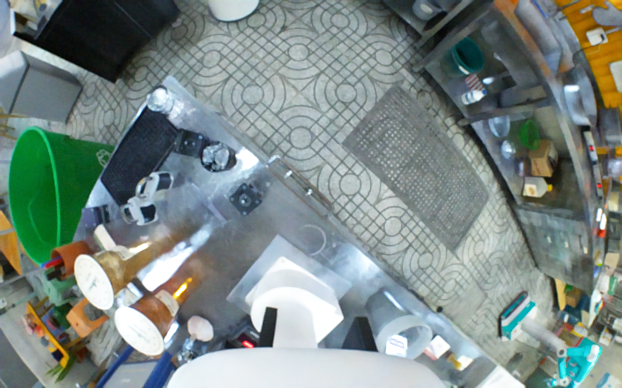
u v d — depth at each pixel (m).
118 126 1.166
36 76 0.583
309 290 0.345
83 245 0.351
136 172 0.369
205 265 0.401
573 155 0.630
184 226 0.392
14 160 0.414
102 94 1.122
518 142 1.305
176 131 0.369
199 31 1.179
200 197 0.384
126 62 1.009
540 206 1.142
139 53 1.135
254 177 0.399
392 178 1.384
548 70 0.548
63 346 0.755
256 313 0.332
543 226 1.180
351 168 1.352
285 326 0.261
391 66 1.330
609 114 0.432
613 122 0.419
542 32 0.615
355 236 1.387
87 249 0.358
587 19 0.341
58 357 0.649
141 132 0.364
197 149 0.350
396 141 1.361
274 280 0.361
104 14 0.597
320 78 1.292
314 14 1.250
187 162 0.384
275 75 1.264
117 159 0.361
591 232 0.693
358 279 0.434
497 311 1.632
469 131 1.425
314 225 0.417
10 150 0.939
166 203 0.384
